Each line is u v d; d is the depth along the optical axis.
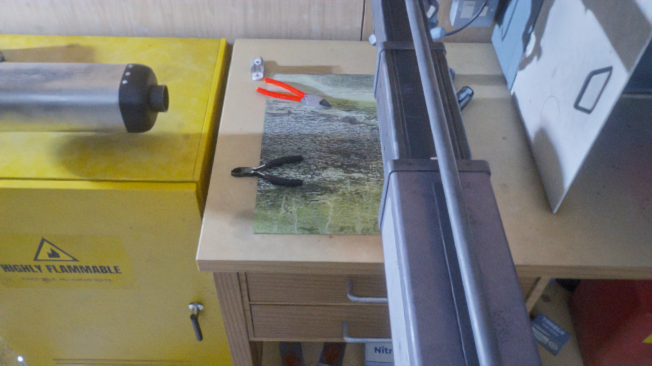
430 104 0.532
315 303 1.039
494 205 0.485
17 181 0.973
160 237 1.071
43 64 0.962
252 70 1.170
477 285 0.397
